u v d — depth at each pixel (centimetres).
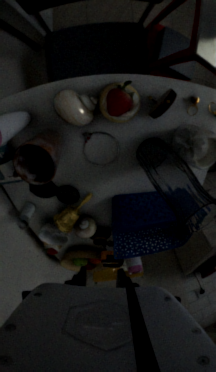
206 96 22.6
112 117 21.6
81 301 5.5
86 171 31.9
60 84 20.0
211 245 58.3
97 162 30.8
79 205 35.9
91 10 40.2
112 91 17.2
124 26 26.9
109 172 32.7
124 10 41.3
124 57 35.4
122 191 36.8
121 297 6.3
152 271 92.5
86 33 28.1
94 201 37.9
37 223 41.9
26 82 44.2
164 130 27.6
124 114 20.5
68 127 25.3
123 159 31.1
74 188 33.6
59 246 45.5
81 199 36.9
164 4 33.5
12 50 26.5
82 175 32.4
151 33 47.2
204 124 27.0
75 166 30.8
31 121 23.2
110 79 20.6
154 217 29.6
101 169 32.0
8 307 18.1
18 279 28.7
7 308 17.5
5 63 25.9
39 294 5.6
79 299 5.7
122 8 40.0
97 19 46.2
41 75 59.2
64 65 35.1
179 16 39.8
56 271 58.9
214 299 55.7
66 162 29.9
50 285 6.8
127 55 34.9
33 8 9.5
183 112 25.2
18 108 21.0
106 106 19.4
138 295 6.5
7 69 28.3
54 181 32.5
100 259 47.7
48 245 43.3
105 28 27.3
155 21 38.3
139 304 5.4
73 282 10.2
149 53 55.7
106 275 80.2
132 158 31.1
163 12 27.4
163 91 22.4
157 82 21.3
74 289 6.9
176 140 25.8
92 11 40.9
